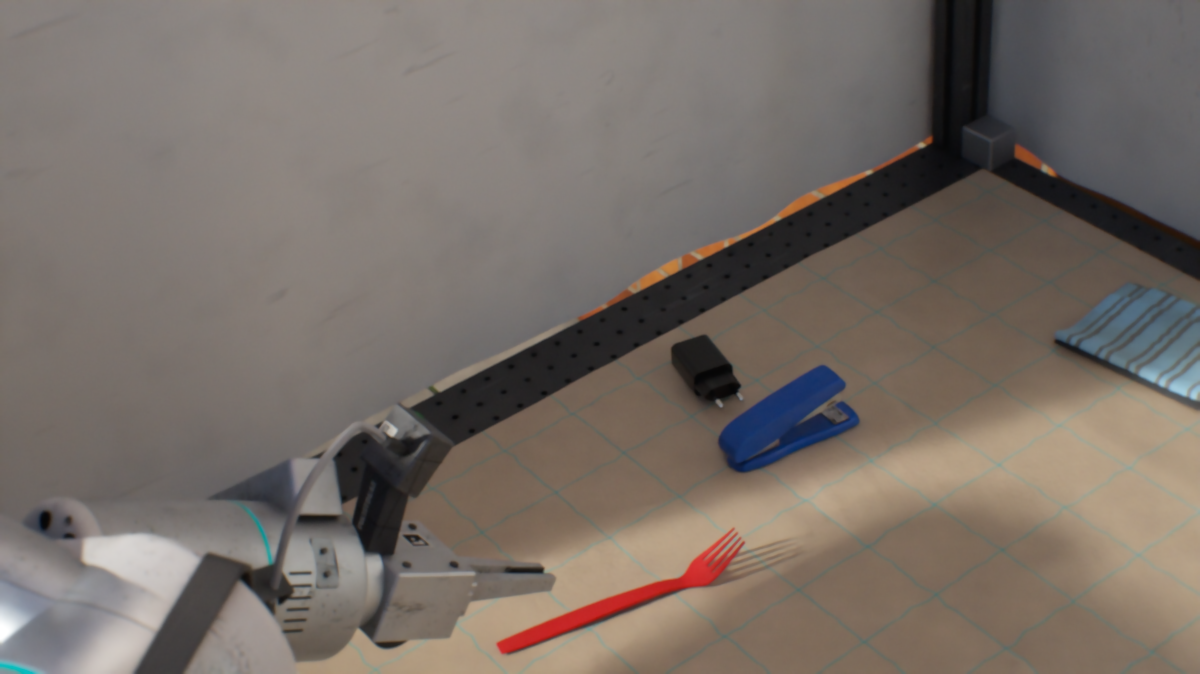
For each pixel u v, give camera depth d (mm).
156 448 1480
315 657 1129
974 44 1814
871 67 1793
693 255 2685
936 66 1835
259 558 1070
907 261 1728
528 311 1662
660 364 1631
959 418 1542
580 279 1680
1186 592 1364
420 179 1521
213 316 1451
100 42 1293
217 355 1470
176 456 1495
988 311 1657
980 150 1838
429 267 1571
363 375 1579
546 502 1499
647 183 1690
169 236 1396
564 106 1577
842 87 1788
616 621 1386
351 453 1569
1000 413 1543
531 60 1536
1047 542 1417
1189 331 1597
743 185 1756
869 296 1687
